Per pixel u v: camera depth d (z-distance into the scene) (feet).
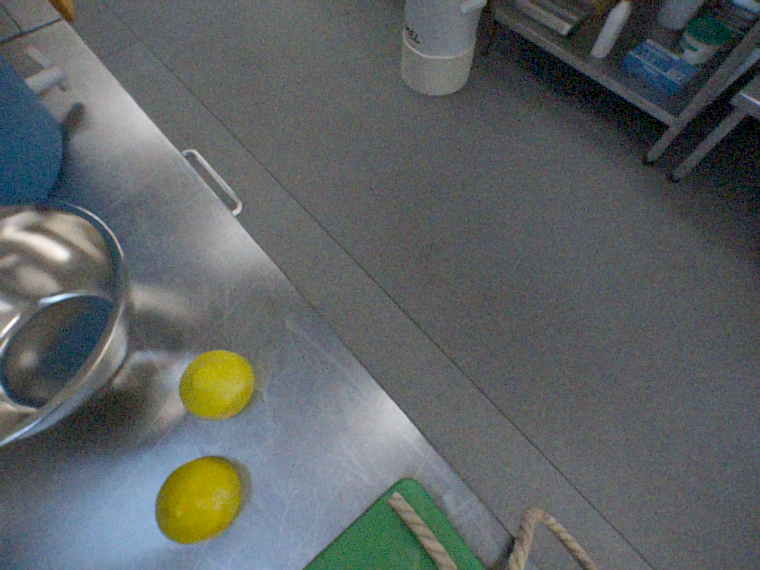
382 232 4.791
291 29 6.478
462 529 0.946
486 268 4.580
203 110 5.679
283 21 6.569
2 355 1.120
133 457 1.014
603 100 5.770
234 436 1.035
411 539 0.898
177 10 6.698
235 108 5.697
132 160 1.439
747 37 3.725
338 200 4.996
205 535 0.884
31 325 1.164
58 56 1.687
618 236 4.768
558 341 4.204
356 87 5.886
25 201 1.017
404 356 4.133
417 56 5.355
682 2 5.054
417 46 5.263
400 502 0.901
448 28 4.916
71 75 1.636
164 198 1.366
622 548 3.409
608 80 4.939
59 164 1.407
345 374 1.105
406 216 4.891
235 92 5.839
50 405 0.799
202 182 1.397
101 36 6.399
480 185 5.099
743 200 4.998
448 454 3.729
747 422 3.853
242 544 0.933
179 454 1.017
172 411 1.062
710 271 4.564
